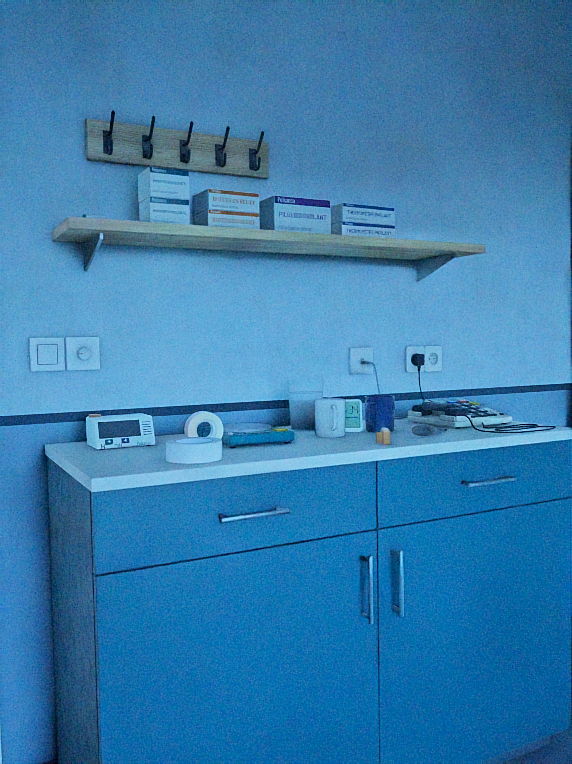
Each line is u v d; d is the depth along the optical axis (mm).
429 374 2288
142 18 1808
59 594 1649
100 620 1305
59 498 1597
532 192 2468
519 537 1797
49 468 1705
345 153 2107
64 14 1719
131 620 1333
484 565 1745
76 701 1511
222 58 1914
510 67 2397
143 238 1696
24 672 1738
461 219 2324
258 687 1465
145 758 1357
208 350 1929
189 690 1393
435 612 1678
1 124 1664
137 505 1329
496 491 1753
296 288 2048
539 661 1849
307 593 1511
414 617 1649
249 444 1621
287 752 1503
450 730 1715
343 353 2132
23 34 1678
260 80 1969
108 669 1316
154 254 1848
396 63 2179
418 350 2250
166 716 1373
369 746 1603
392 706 1629
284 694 1494
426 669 1672
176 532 1367
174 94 1856
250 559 1444
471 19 2310
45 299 1726
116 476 1289
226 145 1910
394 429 1906
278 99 1997
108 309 1798
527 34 2427
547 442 1830
